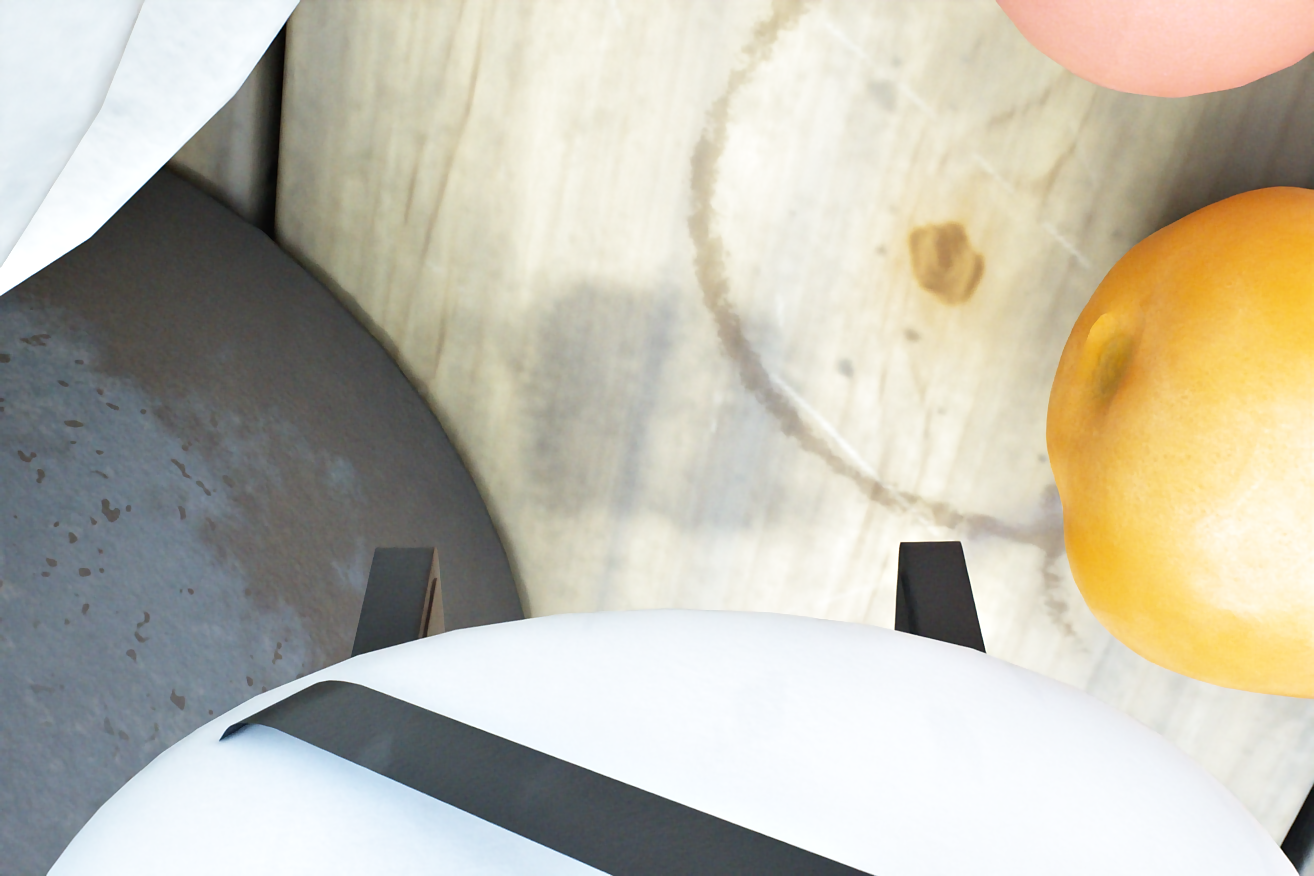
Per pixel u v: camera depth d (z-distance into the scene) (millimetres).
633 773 89
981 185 297
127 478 291
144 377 305
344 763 93
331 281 349
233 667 290
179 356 313
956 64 288
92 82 86
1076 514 259
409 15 315
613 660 97
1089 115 285
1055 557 327
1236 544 235
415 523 338
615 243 325
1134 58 224
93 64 85
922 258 307
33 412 288
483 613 354
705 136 308
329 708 95
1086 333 266
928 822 88
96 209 129
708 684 95
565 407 346
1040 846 89
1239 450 233
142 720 273
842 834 86
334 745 91
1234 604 239
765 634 100
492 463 359
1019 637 338
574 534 361
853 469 332
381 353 346
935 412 320
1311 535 232
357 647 124
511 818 79
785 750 91
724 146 308
